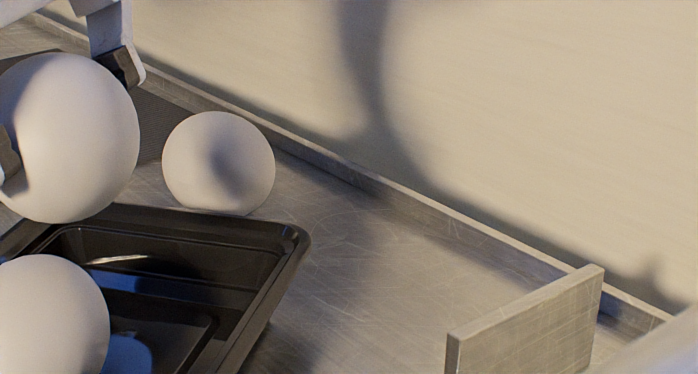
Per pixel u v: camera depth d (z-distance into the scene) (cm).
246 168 51.1
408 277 48.6
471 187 65.2
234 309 45.2
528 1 56.7
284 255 43.7
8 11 29.4
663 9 49.0
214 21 88.3
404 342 42.8
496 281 48.2
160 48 99.0
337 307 45.7
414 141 69.0
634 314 43.6
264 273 45.4
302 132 80.7
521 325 36.2
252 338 36.1
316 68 76.7
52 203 30.9
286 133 65.2
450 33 63.1
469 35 61.7
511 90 59.9
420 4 64.7
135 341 41.8
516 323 35.9
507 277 48.6
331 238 52.7
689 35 48.0
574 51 54.8
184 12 92.7
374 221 54.9
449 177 66.8
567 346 39.1
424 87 66.6
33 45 93.5
